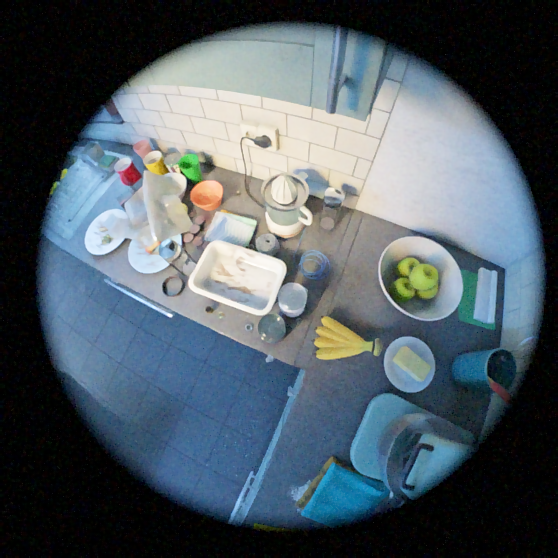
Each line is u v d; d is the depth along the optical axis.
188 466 1.263
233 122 0.694
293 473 0.551
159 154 0.864
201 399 1.419
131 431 1.327
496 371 0.569
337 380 0.639
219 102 0.639
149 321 1.605
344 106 0.238
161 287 0.725
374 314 0.708
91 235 0.811
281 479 0.545
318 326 0.695
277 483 0.541
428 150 0.536
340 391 0.628
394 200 0.738
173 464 1.263
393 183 0.679
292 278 0.753
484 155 0.471
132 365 1.489
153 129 0.855
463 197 0.606
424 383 0.618
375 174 0.678
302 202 0.659
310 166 0.746
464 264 0.769
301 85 0.233
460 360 0.617
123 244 0.806
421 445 0.339
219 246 0.746
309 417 0.604
